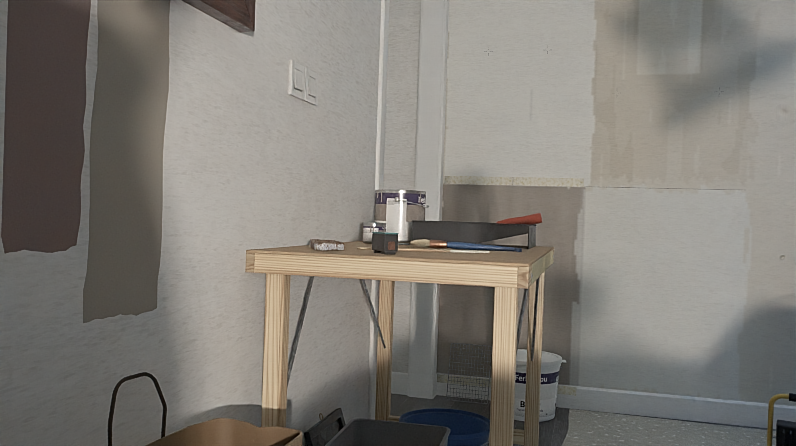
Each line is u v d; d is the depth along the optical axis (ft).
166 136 3.833
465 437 6.271
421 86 10.730
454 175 10.908
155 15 3.697
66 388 3.160
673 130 10.085
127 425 3.593
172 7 3.844
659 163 10.134
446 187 10.940
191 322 4.142
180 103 3.951
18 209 2.856
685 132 10.044
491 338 10.760
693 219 10.016
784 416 9.673
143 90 3.621
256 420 5.014
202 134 4.186
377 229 6.372
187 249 4.073
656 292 10.145
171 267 3.923
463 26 10.871
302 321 5.272
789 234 9.698
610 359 10.309
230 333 4.601
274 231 5.190
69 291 3.156
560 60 10.493
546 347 10.547
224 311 4.515
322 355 6.230
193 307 4.157
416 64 10.878
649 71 10.169
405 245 6.215
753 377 9.815
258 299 4.977
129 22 3.493
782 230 9.720
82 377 3.258
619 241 10.276
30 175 2.911
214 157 4.328
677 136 10.071
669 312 10.099
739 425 9.819
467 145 10.855
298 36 5.485
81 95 3.185
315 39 5.819
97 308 3.339
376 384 7.357
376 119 7.535
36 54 2.919
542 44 10.561
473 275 4.237
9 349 2.839
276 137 5.167
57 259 3.078
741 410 9.813
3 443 2.826
